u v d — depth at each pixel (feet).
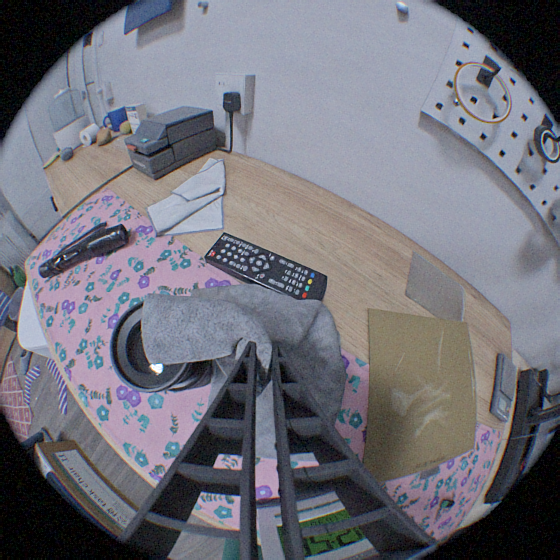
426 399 0.638
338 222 1.105
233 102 0.946
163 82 1.120
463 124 0.543
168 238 0.877
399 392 0.650
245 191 1.133
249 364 0.243
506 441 0.587
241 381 0.247
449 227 0.975
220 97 1.007
